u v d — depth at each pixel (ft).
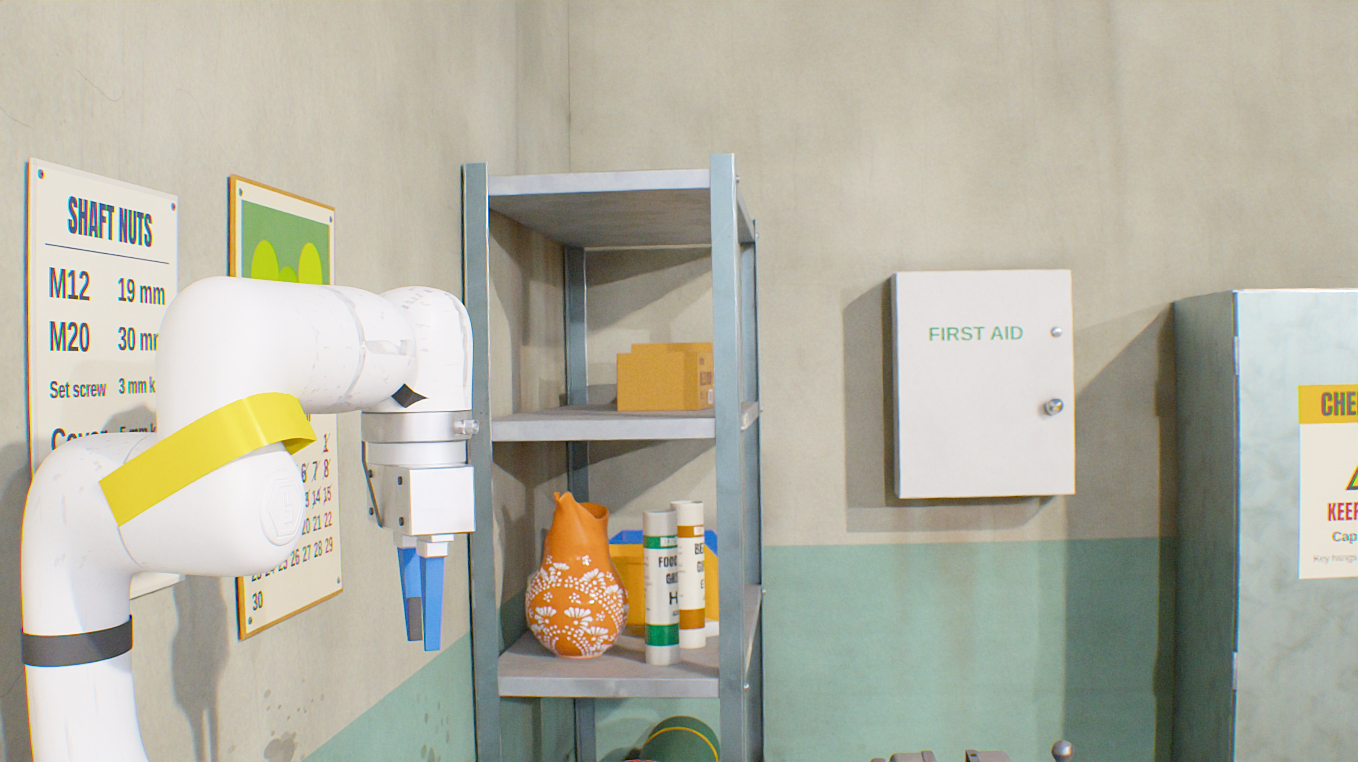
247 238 3.904
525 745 7.764
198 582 3.570
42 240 2.765
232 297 2.335
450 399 3.039
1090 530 9.390
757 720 9.368
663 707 9.668
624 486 9.687
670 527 6.793
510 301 7.678
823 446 9.560
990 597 9.456
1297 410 7.841
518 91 7.951
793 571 9.581
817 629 9.567
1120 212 9.363
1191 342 8.870
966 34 9.456
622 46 9.678
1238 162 9.281
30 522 2.398
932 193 9.484
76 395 2.906
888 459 9.519
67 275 2.872
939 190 9.479
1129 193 9.356
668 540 6.784
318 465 4.478
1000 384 8.956
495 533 7.183
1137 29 9.343
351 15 4.913
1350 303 7.807
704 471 9.635
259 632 3.978
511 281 7.712
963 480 8.980
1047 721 9.419
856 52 9.527
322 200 4.621
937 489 8.996
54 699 2.402
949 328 8.984
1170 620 9.338
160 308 3.335
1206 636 8.514
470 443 6.545
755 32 9.591
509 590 7.482
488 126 7.170
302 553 4.302
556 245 9.152
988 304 8.961
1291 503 7.846
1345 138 9.206
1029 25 9.414
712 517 9.632
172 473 2.288
